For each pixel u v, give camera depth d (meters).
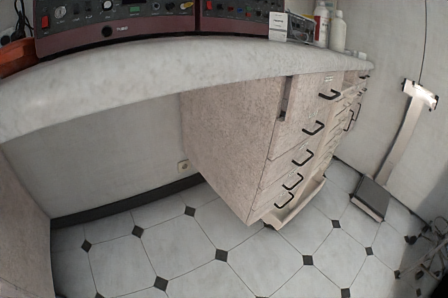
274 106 0.361
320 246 0.657
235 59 0.178
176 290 0.541
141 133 0.801
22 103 0.087
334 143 0.770
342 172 1.132
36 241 0.432
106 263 0.611
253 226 0.853
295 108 0.323
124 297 0.469
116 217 0.881
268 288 0.522
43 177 0.590
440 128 0.354
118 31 0.313
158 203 1.005
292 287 0.497
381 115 0.842
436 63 0.307
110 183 0.816
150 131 0.822
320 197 0.963
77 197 0.734
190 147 0.863
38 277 0.291
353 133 1.103
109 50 0.133
